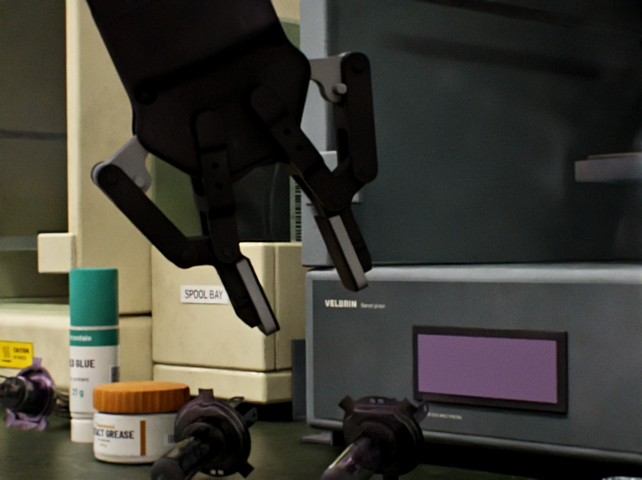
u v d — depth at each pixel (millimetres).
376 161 648
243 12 602
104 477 725
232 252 634
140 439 766
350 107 642
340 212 652
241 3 602
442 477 715
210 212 627
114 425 769
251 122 631
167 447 771
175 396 776
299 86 636
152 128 620
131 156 625
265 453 805
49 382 924
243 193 1058
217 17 595
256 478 717
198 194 647
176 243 628
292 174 656
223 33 597
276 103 625
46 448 834
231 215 633
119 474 734
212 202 625
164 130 621
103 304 861
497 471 732
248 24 603
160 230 625
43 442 860
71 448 833
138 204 621
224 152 624
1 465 769
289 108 635
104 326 862
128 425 766
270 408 1033
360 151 646
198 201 646
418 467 748
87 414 859
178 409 777
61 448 833
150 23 594
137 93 619
